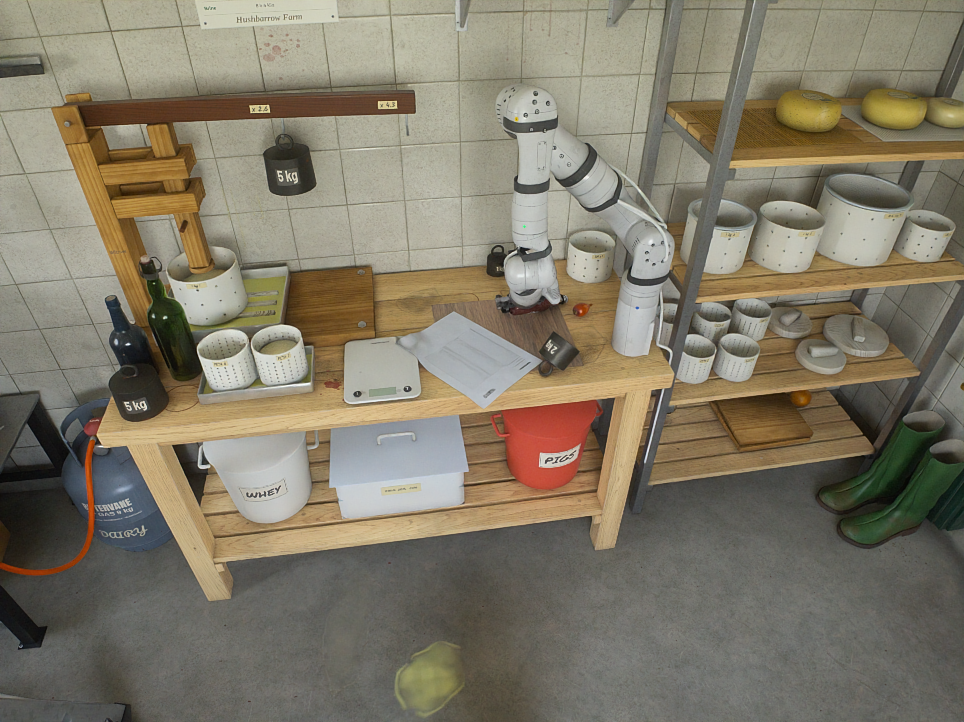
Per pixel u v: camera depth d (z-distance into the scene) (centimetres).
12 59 130.4
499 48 149.9
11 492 214.0
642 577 192.2
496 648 175.3
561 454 181.1
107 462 178.0
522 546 200.6
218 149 154.3
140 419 136.7
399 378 145.6
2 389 187.8
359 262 180.5
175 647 174.1
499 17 145.5
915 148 142.2
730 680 168.1
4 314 172.3
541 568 194.6
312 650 174.3
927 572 192.3
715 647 175.3
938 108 150.9
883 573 192.4
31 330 177.0
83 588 187.2
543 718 161.0
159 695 163.9
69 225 159.8
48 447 194.5
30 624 171.2
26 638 170.9
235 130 152.1
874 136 147.3
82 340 181.7
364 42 144.4
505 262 135.3
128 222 144.7
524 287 130.3
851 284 162.0
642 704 163.6
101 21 132.7
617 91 160.9
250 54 142.1
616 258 193.4
